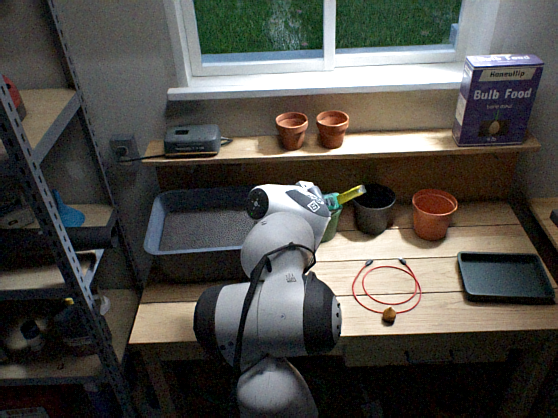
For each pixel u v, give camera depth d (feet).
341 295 4.621
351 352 4.481
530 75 4.381
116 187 5.562
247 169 5.349
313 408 2.548
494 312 4.388
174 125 5.095
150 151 5.000
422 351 4.484
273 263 2.428
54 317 5.328
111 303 6.295
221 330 2.301
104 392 6.078
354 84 4.740
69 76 4.713
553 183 5.597
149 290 4.759
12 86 4.240
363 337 4.273
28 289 4.623
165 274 4.717
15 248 4.641
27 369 5.571
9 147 3.680
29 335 5.405
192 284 4.799
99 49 4.605
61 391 6.415
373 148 4.878
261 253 2.434
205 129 4.907
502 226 5.287
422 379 6.387
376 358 4.540
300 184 4.091
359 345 4.420
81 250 4.733
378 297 4.577
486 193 5.582
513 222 5.331
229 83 4.872
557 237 5.171
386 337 4.277
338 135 4.781
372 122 5.100
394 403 6.143
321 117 4.905
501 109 4.577
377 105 4.984
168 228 5.027
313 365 6.614
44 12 4.352
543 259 5.552
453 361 4.582
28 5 4.359
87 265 4.837
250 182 5.453
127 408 5.861
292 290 2.312
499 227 5.277
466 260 4.881
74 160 5.339
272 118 5.059
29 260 4.926
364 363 4.585
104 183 5.470
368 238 5.221
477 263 4.857
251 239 2.481
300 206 3.468
